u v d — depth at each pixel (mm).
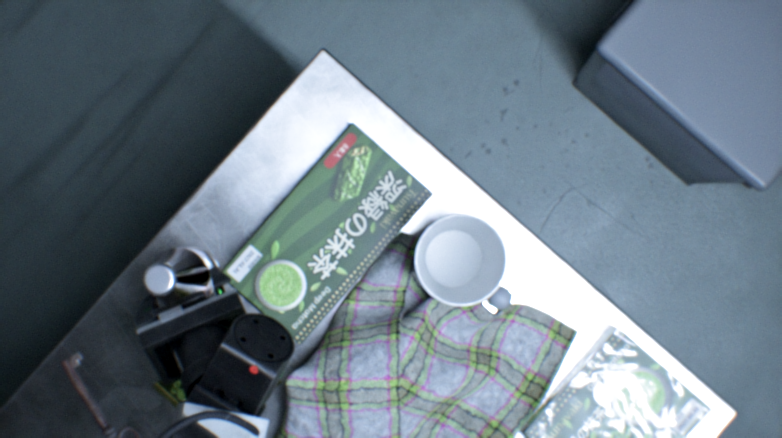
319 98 1527
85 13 2385
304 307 1485
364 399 1422
